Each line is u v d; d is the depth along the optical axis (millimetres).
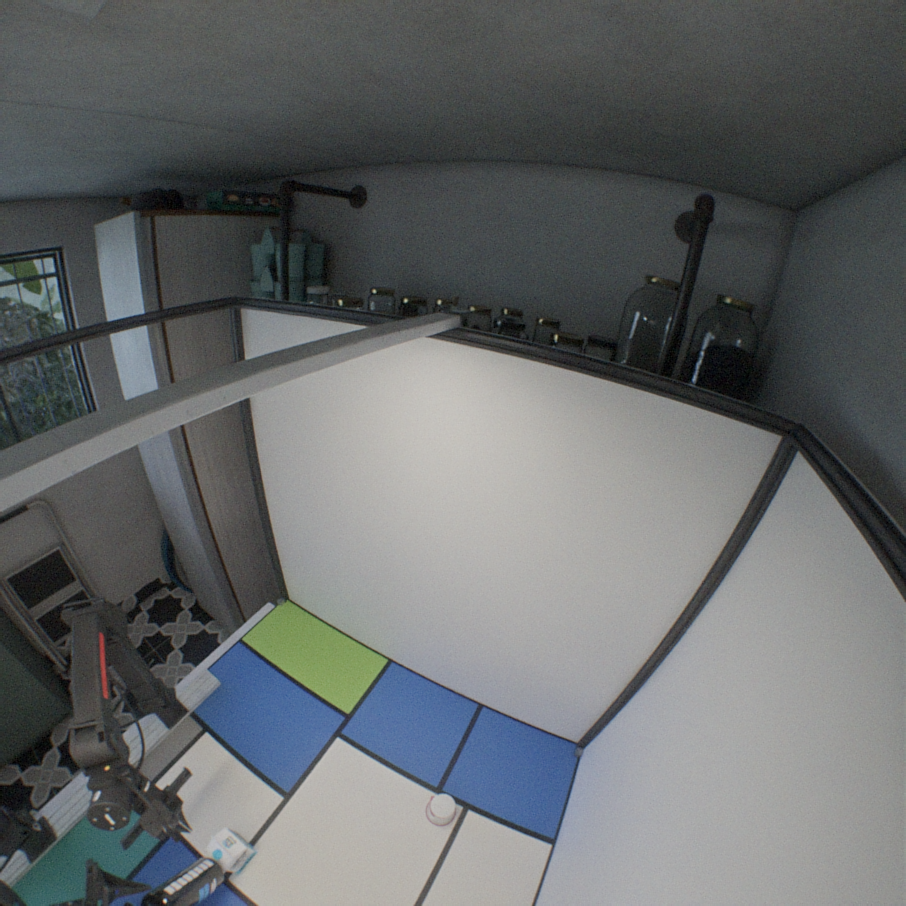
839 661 203
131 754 612
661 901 238
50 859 378
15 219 849
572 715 795
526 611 704
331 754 759
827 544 271
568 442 528
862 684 171
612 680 690
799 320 574
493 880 553
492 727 870
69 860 392
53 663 1389
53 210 961
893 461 265
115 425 162
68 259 1098
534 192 907
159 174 942
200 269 1067
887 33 130
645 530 530
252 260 1139
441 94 498
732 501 453
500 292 1079
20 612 1219
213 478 1406
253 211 1149
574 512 570
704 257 786
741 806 226
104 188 980
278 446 822
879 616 180
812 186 466
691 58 268
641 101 404
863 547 220
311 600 1076
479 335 497
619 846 384
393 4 259
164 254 935
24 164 532
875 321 328
